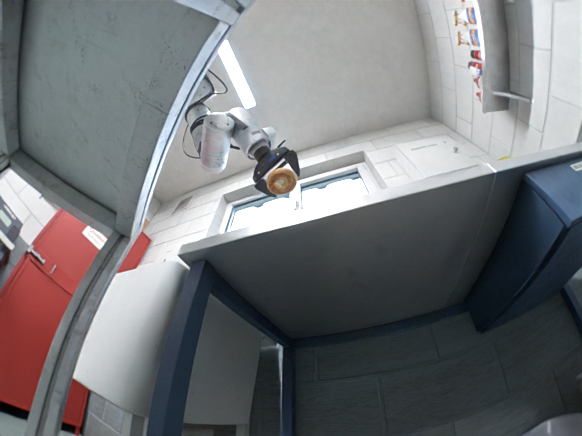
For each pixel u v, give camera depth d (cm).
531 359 36.5
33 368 50.5
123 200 27.2
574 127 34.9
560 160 21.7
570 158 20.5
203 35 14.1
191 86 20.1
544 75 39.6
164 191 247.8
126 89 19.5
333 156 181.2
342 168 179.3
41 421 7.8
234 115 63.6
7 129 14.8
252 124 63.7
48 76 14.3
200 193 231.3
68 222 107.3
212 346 47.6
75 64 14.9
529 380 32.3
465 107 120.1
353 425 51.3
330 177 180.3
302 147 211.8
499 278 38.8
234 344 56.1
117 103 20.5
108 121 22.0
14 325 49.5
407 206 32.5
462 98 118.8
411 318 65.9
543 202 21.5
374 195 33.5
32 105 16.2
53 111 18.5
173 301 40.5
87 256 118.6
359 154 174.5
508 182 27.6
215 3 10.0
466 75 101.3
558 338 33.3
